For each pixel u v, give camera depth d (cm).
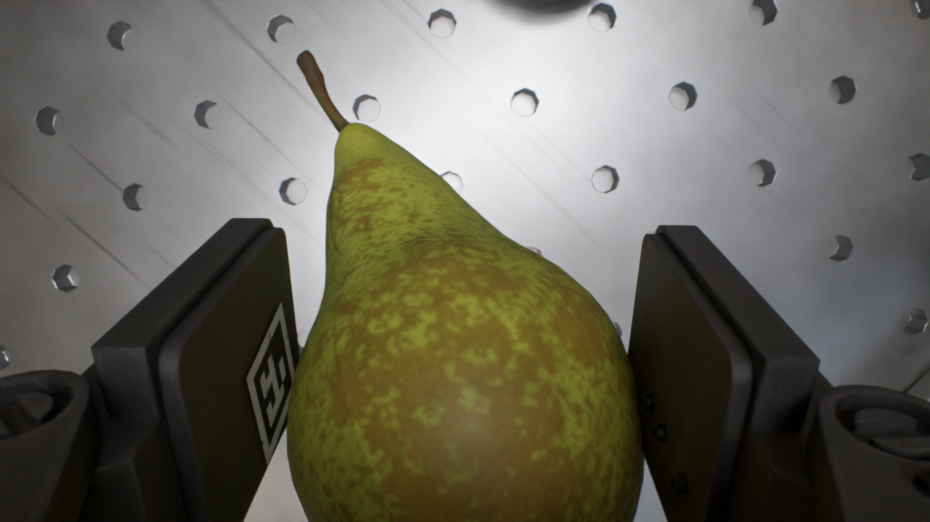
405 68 28.7
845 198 29.4
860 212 29.4
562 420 8.1
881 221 29.5
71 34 28.5
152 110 28.9
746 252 29.6
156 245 29.5
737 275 7.6
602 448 8.4
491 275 9.0
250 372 8.1
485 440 7.7
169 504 6.4
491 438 7.7
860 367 30.2
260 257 8.5
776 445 6.0
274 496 30.7
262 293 8.6
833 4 28.5
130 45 29.7
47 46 28.5
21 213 29.3
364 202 11.5
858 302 29.9
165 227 29.4
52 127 30.0
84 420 5.4
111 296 29.7
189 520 6.9
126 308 29.8
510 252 9.9
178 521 6.7
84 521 5.6
